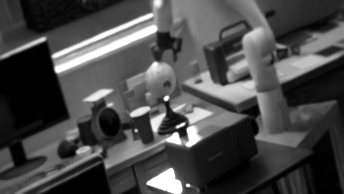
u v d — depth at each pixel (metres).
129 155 3.929
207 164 2.850
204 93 4.343
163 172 3.996
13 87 4.127
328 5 4.821
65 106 4.229
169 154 2.929
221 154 2.871
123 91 4.439
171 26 4.051
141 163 3.954
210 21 4.613
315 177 4.962
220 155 2.869
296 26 4.778
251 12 3.693
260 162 2.932
